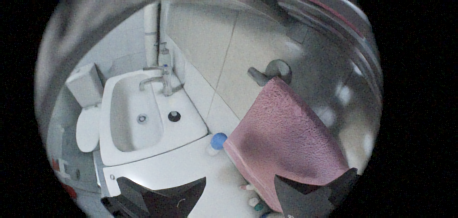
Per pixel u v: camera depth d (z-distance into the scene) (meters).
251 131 0.121
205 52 0.285
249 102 0.198
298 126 0.068
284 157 0.082
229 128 0.274
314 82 0.091
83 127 0.458
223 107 0.276
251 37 0.157
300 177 0.062
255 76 0.111
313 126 0.059
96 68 0.662
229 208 0.176
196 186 0.070
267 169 0.103
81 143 0.360
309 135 0.059
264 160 0.107
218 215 0.156
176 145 0.309
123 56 0.798
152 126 0.464
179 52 0.463
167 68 0.371
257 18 0.134
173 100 0.441
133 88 0.548
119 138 0.317
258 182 0.123
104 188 0.387
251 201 0.183
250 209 0.168
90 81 0.557
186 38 0.368
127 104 0.508
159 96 0.441
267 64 0.147
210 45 0.258
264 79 0.104
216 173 0.262
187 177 0.240
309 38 0.081
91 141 0.430
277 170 0.090
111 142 0.242
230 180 0.249
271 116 0.093
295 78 0.114
